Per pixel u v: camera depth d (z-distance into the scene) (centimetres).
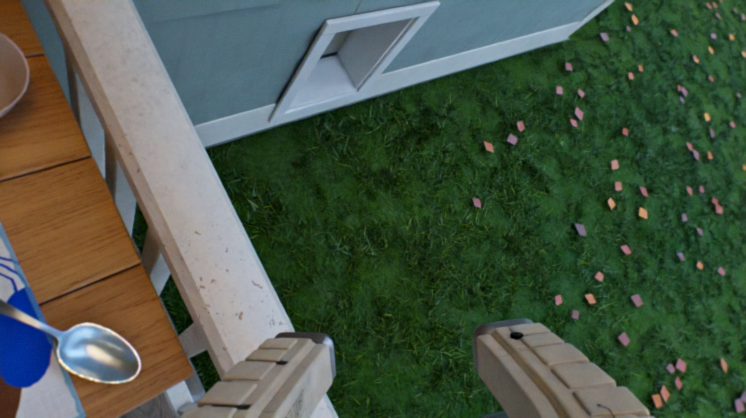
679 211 245.8
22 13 50.2
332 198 159.4
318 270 149.1
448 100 198.6
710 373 216.2
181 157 45.6
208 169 46.9
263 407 11.5
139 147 44.5
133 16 48.6
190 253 43.4
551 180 210.7
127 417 113.4
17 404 39.7
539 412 10.5
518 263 184.6
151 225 45.3
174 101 47.6
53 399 40.9
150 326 46.0
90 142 78.2
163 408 117.3
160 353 45.6
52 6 46.5
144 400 43.8
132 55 46.7
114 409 42.6
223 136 143.4
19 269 42.8
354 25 116.1
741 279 249.8
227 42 98.8
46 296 43.1
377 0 114.7
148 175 44.2
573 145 223.8
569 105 234.9
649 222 232.9
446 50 174.0
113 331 44.5
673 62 298.4
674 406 198.4
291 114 151.0
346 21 112.4
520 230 192.5
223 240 44.8
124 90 45.3
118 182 65.5
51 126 47.9
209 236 44.3
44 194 45.7
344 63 161.5
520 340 13.7
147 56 47.7
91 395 42.2
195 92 112.3
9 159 45.3
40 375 41.0
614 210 222.2
